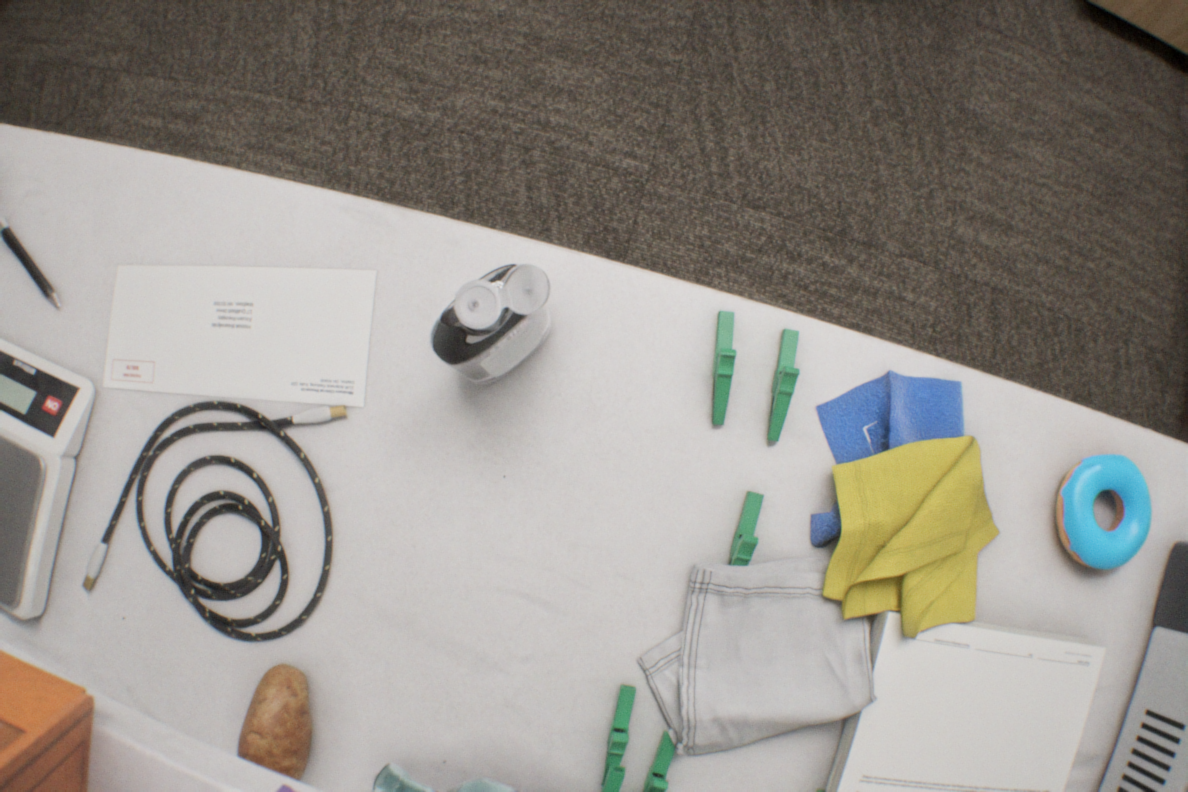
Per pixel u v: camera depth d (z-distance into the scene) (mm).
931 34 1612
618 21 1605
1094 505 622
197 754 176
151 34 1602
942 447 598
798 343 631
